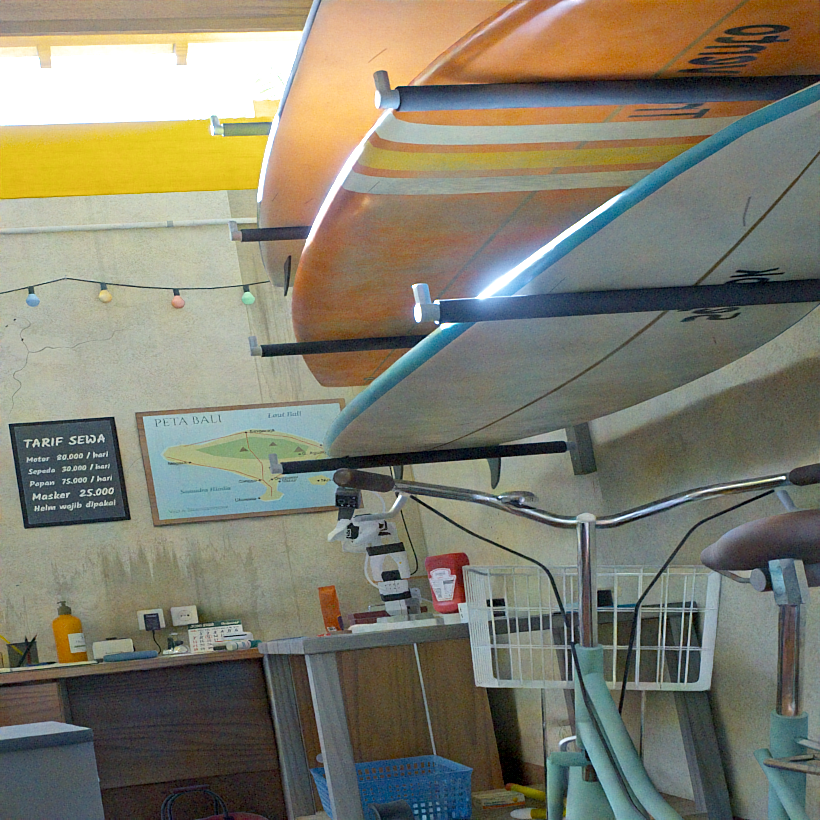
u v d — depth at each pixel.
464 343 1.512
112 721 3.634
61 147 3.853
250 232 2.488
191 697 3.677
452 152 1.589
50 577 3.689
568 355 1.596
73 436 3.738
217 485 3.784
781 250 1.312
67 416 3.755
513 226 1.923
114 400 3.782
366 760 3.178
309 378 3.884
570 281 1.331
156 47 4.098
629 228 1.225
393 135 1.534
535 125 1.518
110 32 3.938
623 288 1.362
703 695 2.181
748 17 1.247
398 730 3.200
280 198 2.351
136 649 3.702
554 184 1.751
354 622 3.570
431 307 1.313
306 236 2.512
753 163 1.131
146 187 3.879
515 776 3.366
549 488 2.805
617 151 1.643
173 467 3.770
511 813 2.285
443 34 1.727
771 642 1.981
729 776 2.186
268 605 3.778
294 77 1.857
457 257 2.053
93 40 3.962
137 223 3.825
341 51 1.758
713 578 1.792
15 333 3.761
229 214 3.909
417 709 3.215
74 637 3.532
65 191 3.838
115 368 3.795
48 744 1.509
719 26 1.264
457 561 2.319
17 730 1.647
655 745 2.465
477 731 3.232
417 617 2.466
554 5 1.192
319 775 2.457
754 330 1.582
